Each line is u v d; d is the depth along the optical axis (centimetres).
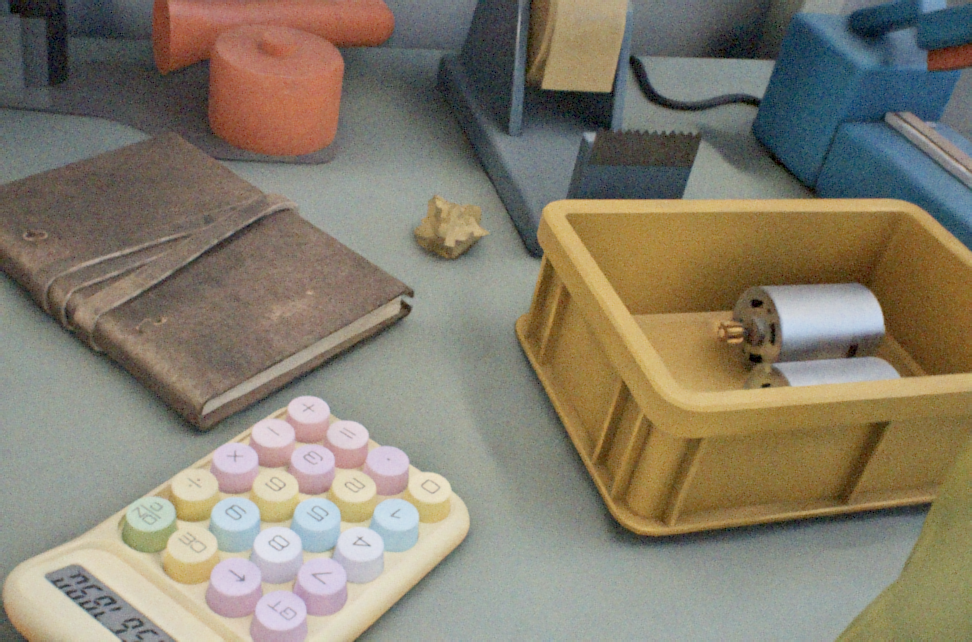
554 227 48.6
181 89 68.2
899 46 70.8
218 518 38.6
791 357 51.6
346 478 41.3
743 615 42.7
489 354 52.9
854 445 45.6
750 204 53.7
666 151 58.7
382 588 38.7
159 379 45.0
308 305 49.8
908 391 43.5
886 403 43.3
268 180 61.9
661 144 58.4
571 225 50.6
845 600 44.3
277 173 62.7
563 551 43.6
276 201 55.3
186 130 64.3
